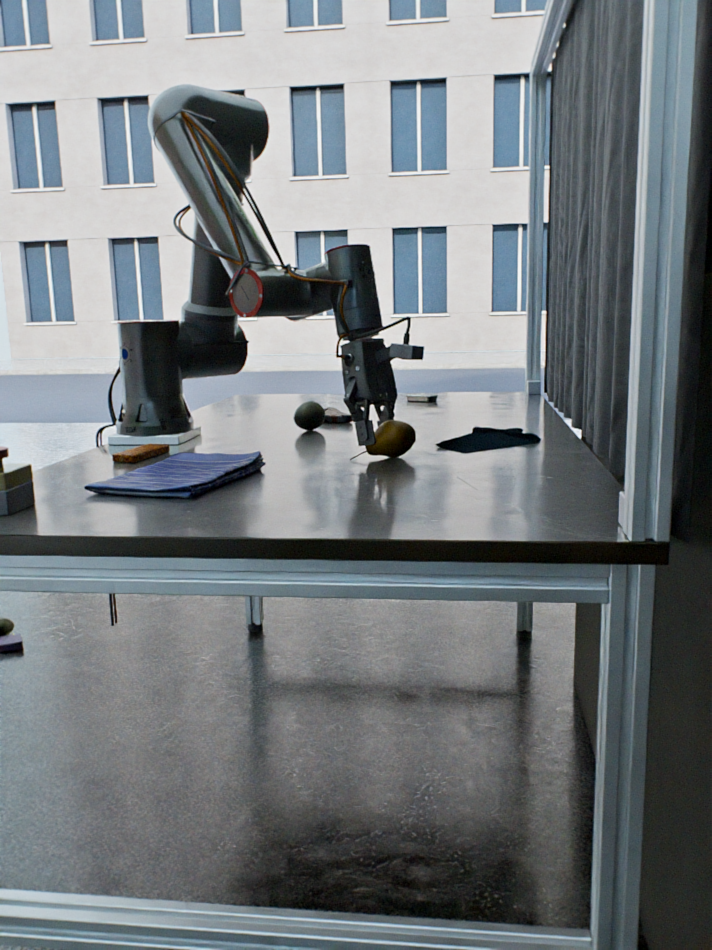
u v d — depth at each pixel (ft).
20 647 8.247
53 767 6.077
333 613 9.039
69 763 6.127
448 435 5.311
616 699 2.993
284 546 3.000
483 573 2.962
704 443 3.254
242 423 6.118
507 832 5.204
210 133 4.487
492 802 5.523
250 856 5.031
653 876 4.118
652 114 2.572
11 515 3.429
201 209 4.597
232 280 4.496
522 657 7.793
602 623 3.070
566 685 7.198
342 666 7.688
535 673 7.447
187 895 4.706
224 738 6.435
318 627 8.649
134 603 9.499
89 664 7.862
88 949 3.498
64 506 3.570
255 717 6.757
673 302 2.672
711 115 2.557
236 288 4.486
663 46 2.531
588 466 4.184
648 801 4.238
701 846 3.276
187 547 3.048
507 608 9.068
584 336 5.292
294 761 6.083
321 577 3.077
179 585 3.117
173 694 7.201
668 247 2.651
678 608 3.647
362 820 5.360
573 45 5.801
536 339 7.695
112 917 3.484
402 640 8.259
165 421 5.197
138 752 6.258
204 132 4.888
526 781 5.757
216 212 4.551
